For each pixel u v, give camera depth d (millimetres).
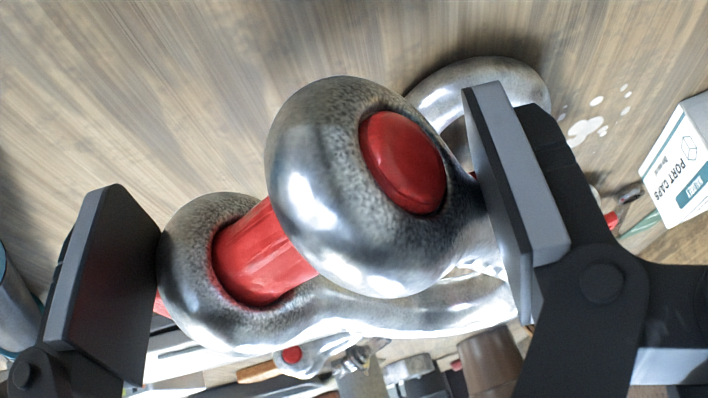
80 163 151
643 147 301
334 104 75
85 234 85
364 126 80
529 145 71
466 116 89
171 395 484
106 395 77
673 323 52
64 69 115
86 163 152
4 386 71
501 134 74
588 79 201
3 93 112
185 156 167
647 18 170
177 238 102
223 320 99
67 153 144
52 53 108
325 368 777
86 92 125
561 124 232
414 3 135
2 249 152
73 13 101
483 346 988
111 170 160
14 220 164
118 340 84
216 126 158
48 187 155
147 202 185
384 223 70
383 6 133
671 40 190
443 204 84
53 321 73
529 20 155
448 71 158
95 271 83
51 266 206
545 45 170
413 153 80
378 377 708
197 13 116
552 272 56
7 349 192
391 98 86
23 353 69
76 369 72
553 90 201
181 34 120
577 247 58
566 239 60
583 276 53
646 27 176
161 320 304
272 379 650
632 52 190
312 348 448
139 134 149
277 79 147
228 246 101
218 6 116
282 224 73
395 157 76
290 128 73
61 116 129
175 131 153
